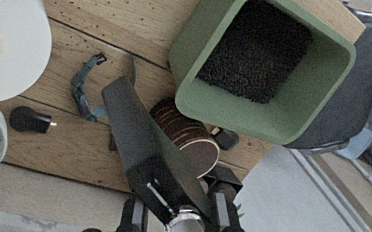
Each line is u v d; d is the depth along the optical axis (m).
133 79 0.591
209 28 0.516
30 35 0.299
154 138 0.233
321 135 1.375
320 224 1.393
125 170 0.221
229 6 0.477
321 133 1.370
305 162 1.852
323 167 1.856
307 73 0.664
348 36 0.719
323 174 1.805
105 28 0.542
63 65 0.550
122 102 0.271
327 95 0.632
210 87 0.636
